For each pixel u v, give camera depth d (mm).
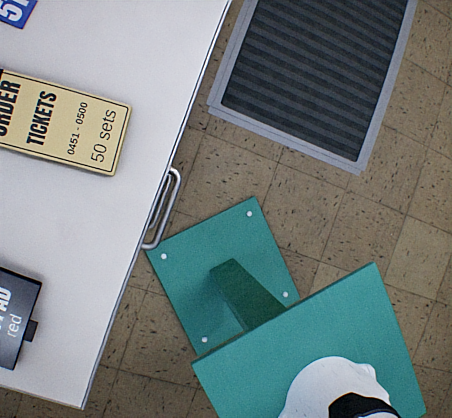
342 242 1480
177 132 403
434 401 1652
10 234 372
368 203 1494
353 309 604
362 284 605
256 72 1354
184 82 401
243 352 567
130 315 1312
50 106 362
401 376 637
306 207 1436
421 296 1583
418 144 1530
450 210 1589
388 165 1504
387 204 1514
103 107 373
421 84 1517
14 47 360
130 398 1331
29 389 384
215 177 1348
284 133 1393
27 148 360
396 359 631
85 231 388
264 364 576
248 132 1365
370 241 1508
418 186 1542
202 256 1343
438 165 1560
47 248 381
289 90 1386
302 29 1383
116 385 1317
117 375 1315
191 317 1349
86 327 395
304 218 1437
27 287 365
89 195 387
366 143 1472
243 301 972
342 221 1474
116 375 1315
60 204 381
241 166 1367
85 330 395
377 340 619
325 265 1470
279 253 1409
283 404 588
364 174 1482
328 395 526
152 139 397
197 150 1327
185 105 403
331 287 593
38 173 374
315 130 1420
